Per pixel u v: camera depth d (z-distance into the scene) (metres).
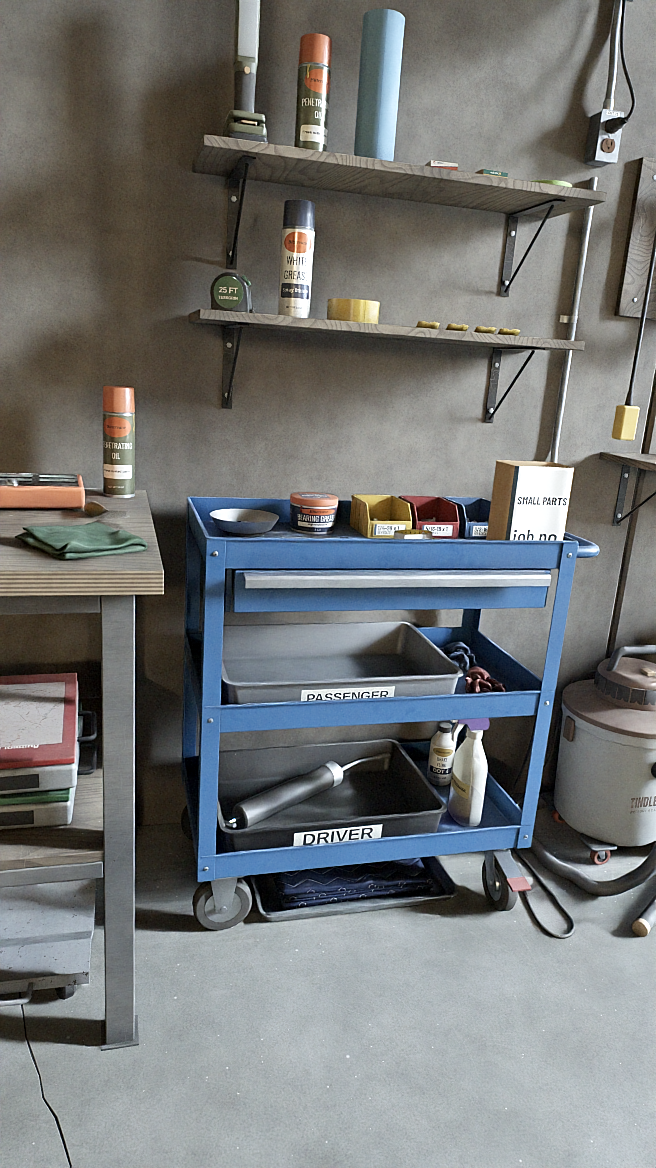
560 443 2.038
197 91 1.605
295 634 1.910
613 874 1.983
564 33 1.757
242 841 1.646
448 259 1.831
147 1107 1.286
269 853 1.629
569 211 1.760
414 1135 1.271
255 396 1.806
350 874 1.845
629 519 2.171
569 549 1.605
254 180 1.679
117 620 1.182
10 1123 1.244
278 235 1.722
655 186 1.891
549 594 2.158
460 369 1.913
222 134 1.639
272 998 1.523
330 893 1.785
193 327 1.730
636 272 1.941
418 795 1.900
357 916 1.767
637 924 1.764
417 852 1.726
